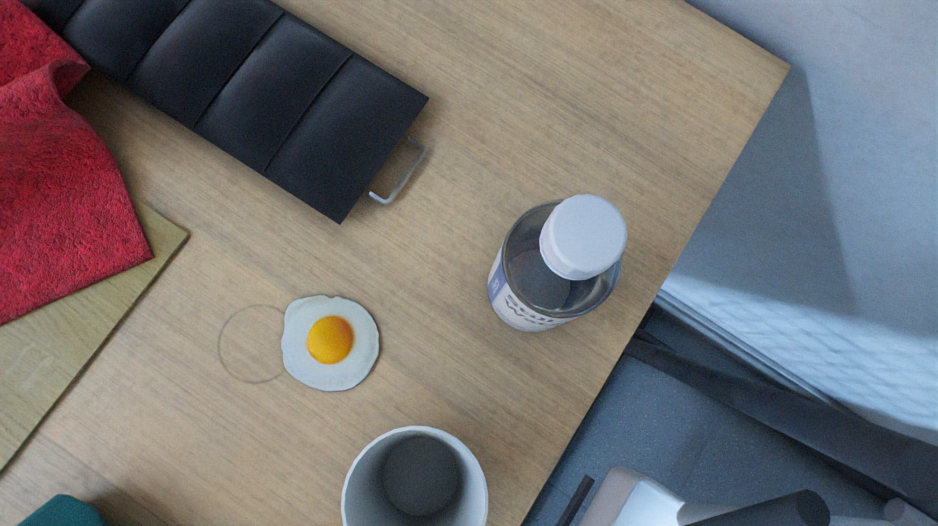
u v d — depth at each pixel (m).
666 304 1.097
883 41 0.405
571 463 1.096
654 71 0.441
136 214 0.396
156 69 0.397
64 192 0.394
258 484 0.372
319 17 0.437
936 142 0.451
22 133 0.351
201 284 0.395
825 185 0.569
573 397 0.391
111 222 0.392
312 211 0.408
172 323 0.389
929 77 0.408
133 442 0.373
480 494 0.307
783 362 1.040
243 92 0.393
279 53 0.399
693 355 1.146
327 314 0.390
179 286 0.394
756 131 0.560
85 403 0.377
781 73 0.445
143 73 0.402
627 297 0.406
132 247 0.389
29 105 0.339
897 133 0.466
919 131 0.452
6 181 0.382
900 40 0.397
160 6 0.408
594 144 0.427
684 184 0.424
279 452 0.376
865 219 0.578
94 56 0.404
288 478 0.373
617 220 0.248
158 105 0.404
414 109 0.412
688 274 0.948
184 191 0.406
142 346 0.385
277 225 0.405
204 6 0.407
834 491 1.108
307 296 0.396
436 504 0.369
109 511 0.365
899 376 0.826
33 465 0.368
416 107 0.412
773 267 0.767
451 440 0.311
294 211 0.407
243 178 0.410
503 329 0.398
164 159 0.410
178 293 0.393
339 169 0.393
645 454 1.105
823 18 0.417
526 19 0.444
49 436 0.372
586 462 1.097
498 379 0.391
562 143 0.426
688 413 1.124
